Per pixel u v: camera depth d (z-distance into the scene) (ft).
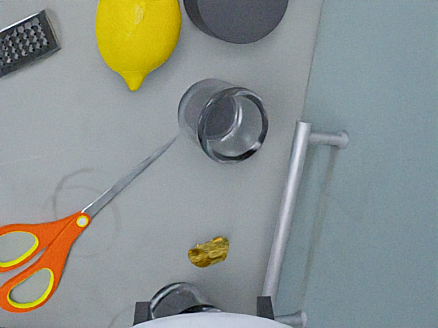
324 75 1.948
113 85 1.793
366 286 1.738
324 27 1.955
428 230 1.548
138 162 1.885
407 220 1.614
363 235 1.761
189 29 1.834
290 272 2.061
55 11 1.674
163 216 1.965
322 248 1.921
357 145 1.801
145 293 2.014
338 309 1.838
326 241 1.906
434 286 1.518
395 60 1.675
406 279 1.605
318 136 1.804
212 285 2.102
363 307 1.743
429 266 1.537
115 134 1.835
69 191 1.827
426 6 1.576
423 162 1.574
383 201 1.697
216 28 1.756
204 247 1.981
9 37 1.646
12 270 1.823
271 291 1.884
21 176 1.761
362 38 1.796
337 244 1.860
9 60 1.626
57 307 1.910
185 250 2.027
